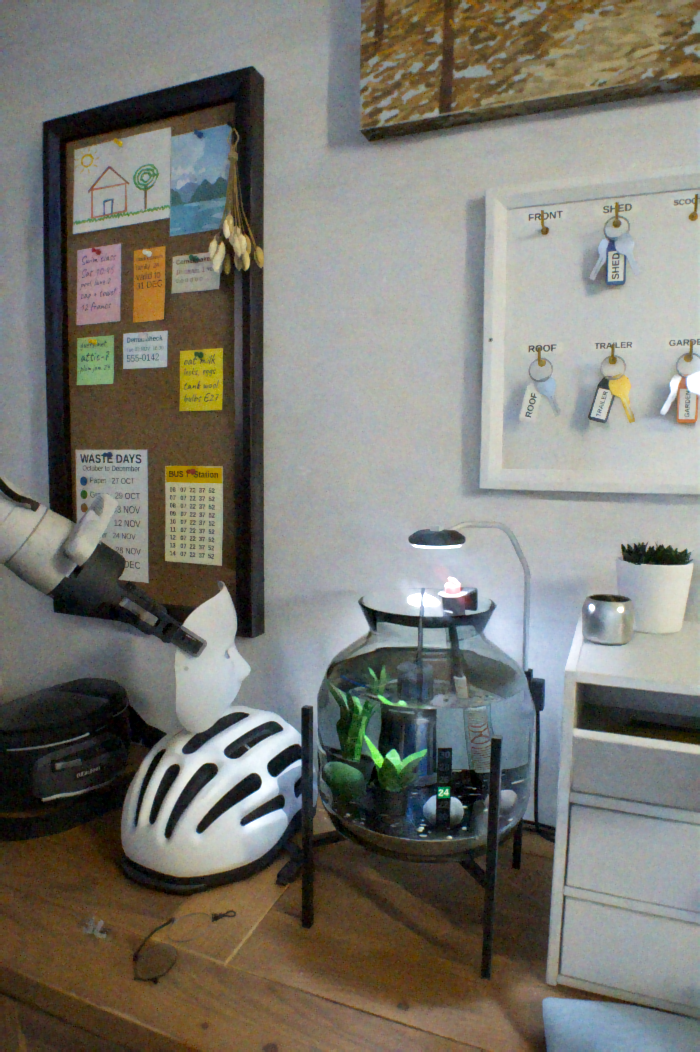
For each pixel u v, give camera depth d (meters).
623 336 0.765
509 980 0.593
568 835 0.596
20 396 1.137
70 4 1.029
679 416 0.735
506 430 0.826
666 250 0.739
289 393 0.943
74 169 1.033
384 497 0.903
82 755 0.873
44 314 1.058
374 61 0.819
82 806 0.832
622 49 0.713
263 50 0.911
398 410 0.885
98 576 0.655
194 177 0.952
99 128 0.993
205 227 0.951
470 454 0.854
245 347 0.924
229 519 0.982
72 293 1.057
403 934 0.655
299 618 0.969
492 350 0.815
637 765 0.506
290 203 0.916
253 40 0.915
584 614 0.644
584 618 0.645
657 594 0.662
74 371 1.069
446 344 0.853
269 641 0.992
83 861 0.768
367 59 0.822
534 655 0.846
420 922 0.673
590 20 0.722
